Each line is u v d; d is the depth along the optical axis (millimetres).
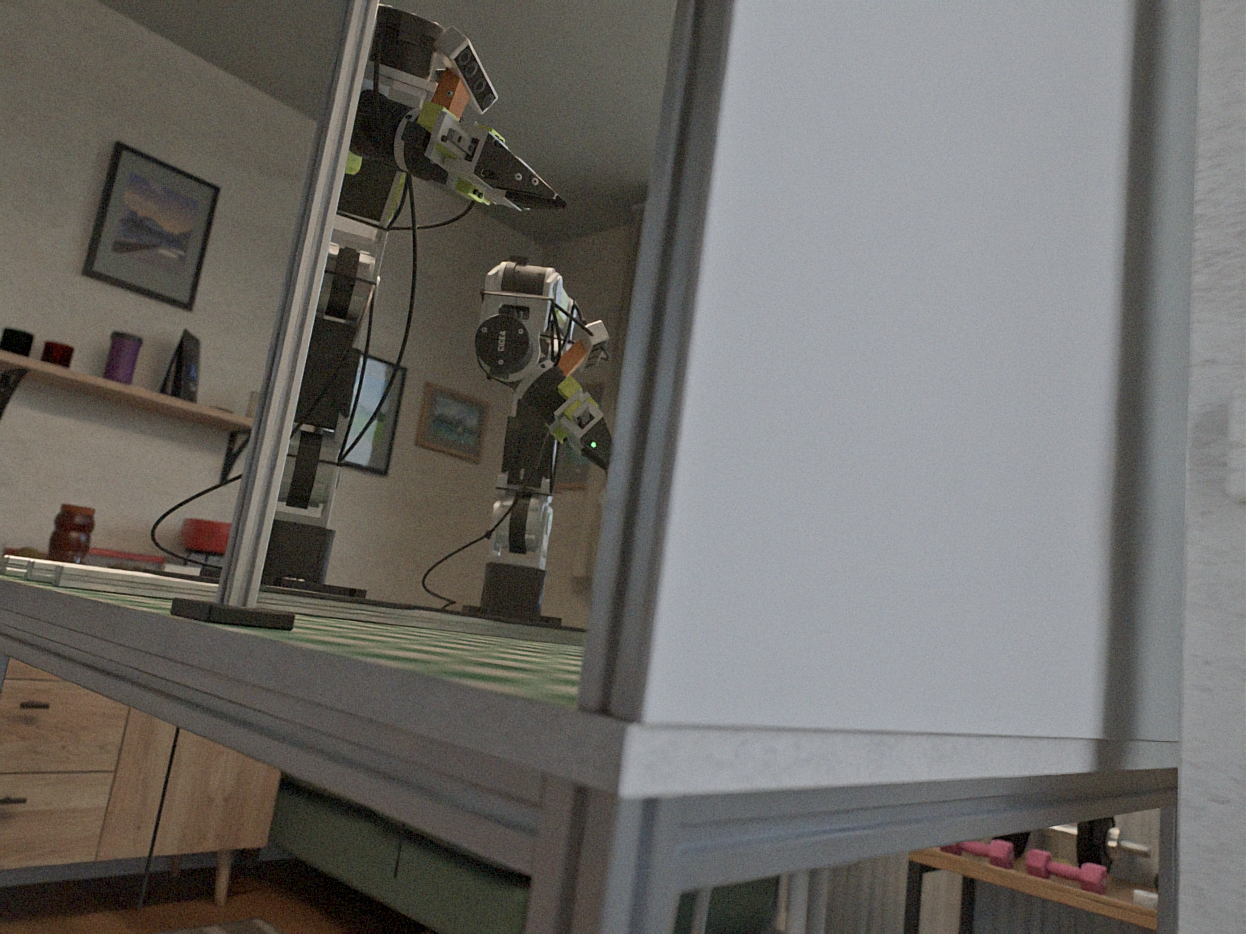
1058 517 652
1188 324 965
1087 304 711
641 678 329
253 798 2471
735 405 367
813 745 417
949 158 525
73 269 2552
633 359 368
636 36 2430
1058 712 643
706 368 354
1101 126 747
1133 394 803
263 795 2492
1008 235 591
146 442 2686
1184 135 967
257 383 2938
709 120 370
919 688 484
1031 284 620
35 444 2477
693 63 392
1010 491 585
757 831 416
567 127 2922
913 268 489
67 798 2143
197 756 2364
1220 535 662
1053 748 651
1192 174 992
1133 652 786
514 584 1326
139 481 2669
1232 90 723
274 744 501
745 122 376
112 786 2216
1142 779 857
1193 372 697
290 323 653
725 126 366
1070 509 671
